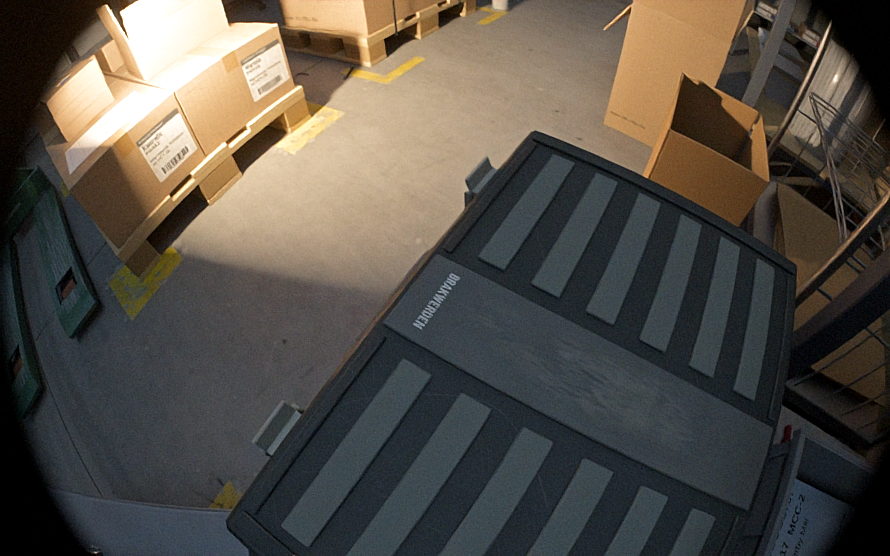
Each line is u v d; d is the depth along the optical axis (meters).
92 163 0.661
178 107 0.826
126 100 0.812
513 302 0.352
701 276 0.370
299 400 0.798
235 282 0.950
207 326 0.885
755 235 0.811
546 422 0.303
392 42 1.607
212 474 0.699
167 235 1.044
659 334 0.334
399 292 0.366
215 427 0.756
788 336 0.325
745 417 0.287
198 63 0.860
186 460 0.709
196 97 0.862
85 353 0.829
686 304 0.354
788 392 0.620
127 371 0.811
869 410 0.552
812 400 0.590
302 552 0.246
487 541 0.252
